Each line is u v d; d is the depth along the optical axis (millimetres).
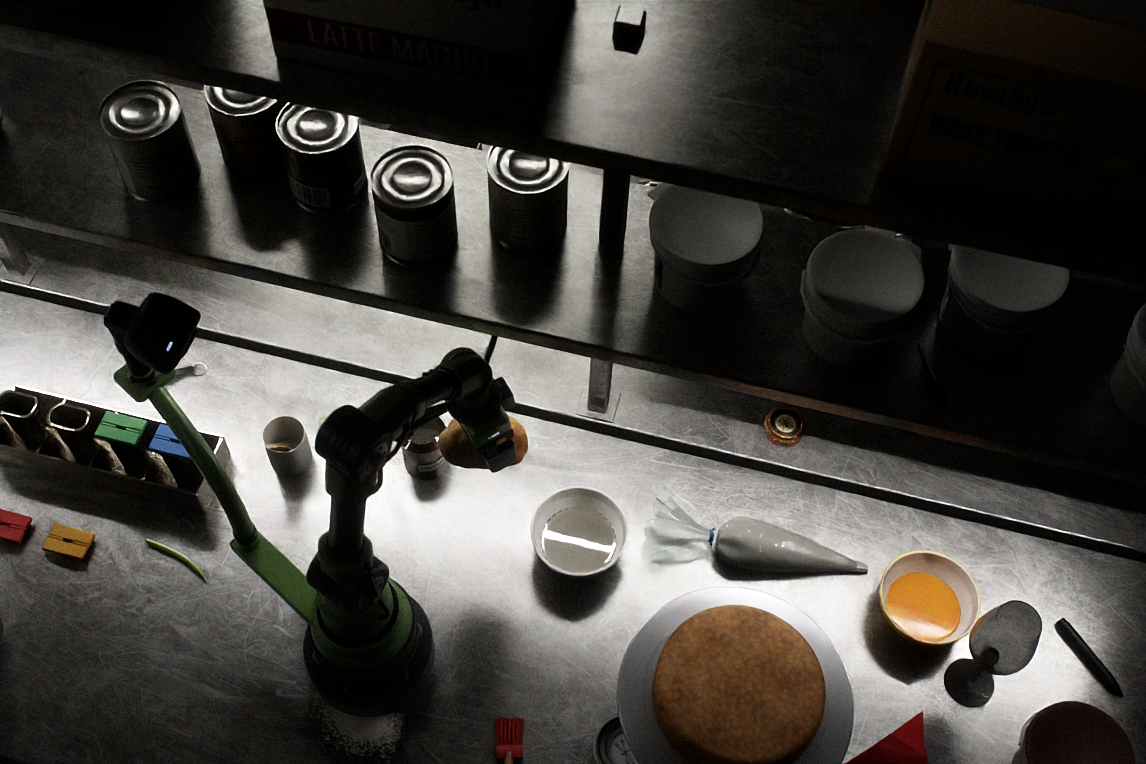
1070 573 1939
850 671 1855
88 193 1730
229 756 1779
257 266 1672
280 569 1763
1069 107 1167
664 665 1690
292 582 1754
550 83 1367
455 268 1676
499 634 1875
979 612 1838
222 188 1738
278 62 1376
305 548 1939
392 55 1334
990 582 1930
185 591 1901
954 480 2017
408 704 1820
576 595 1908
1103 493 2009
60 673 1835
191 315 1605
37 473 1996
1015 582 1930
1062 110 1172
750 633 1709
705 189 1327
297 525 1959
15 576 1909
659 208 1582
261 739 1791
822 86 1372
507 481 2003
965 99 1195
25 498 1974
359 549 1550
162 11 1413
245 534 1736
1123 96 1139
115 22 1396
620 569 1930
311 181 1664
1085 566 1945
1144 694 1845
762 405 2081
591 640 1873
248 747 1785
